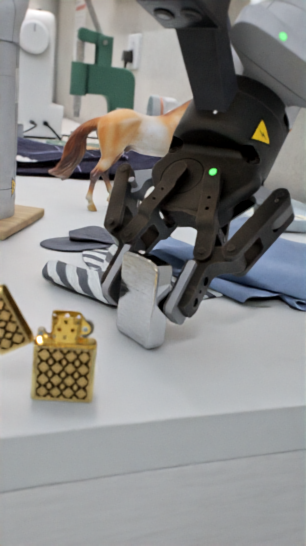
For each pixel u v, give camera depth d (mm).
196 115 400
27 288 456
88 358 296
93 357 297
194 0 316
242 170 395
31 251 552
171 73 1392
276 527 354
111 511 306
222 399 324
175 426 302
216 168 393
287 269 505
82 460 289
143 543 321
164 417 299
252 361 375
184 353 375
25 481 281
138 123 726
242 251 363
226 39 367
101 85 1325
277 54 375
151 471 307
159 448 303
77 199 813
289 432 332
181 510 323
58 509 293
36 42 1400
